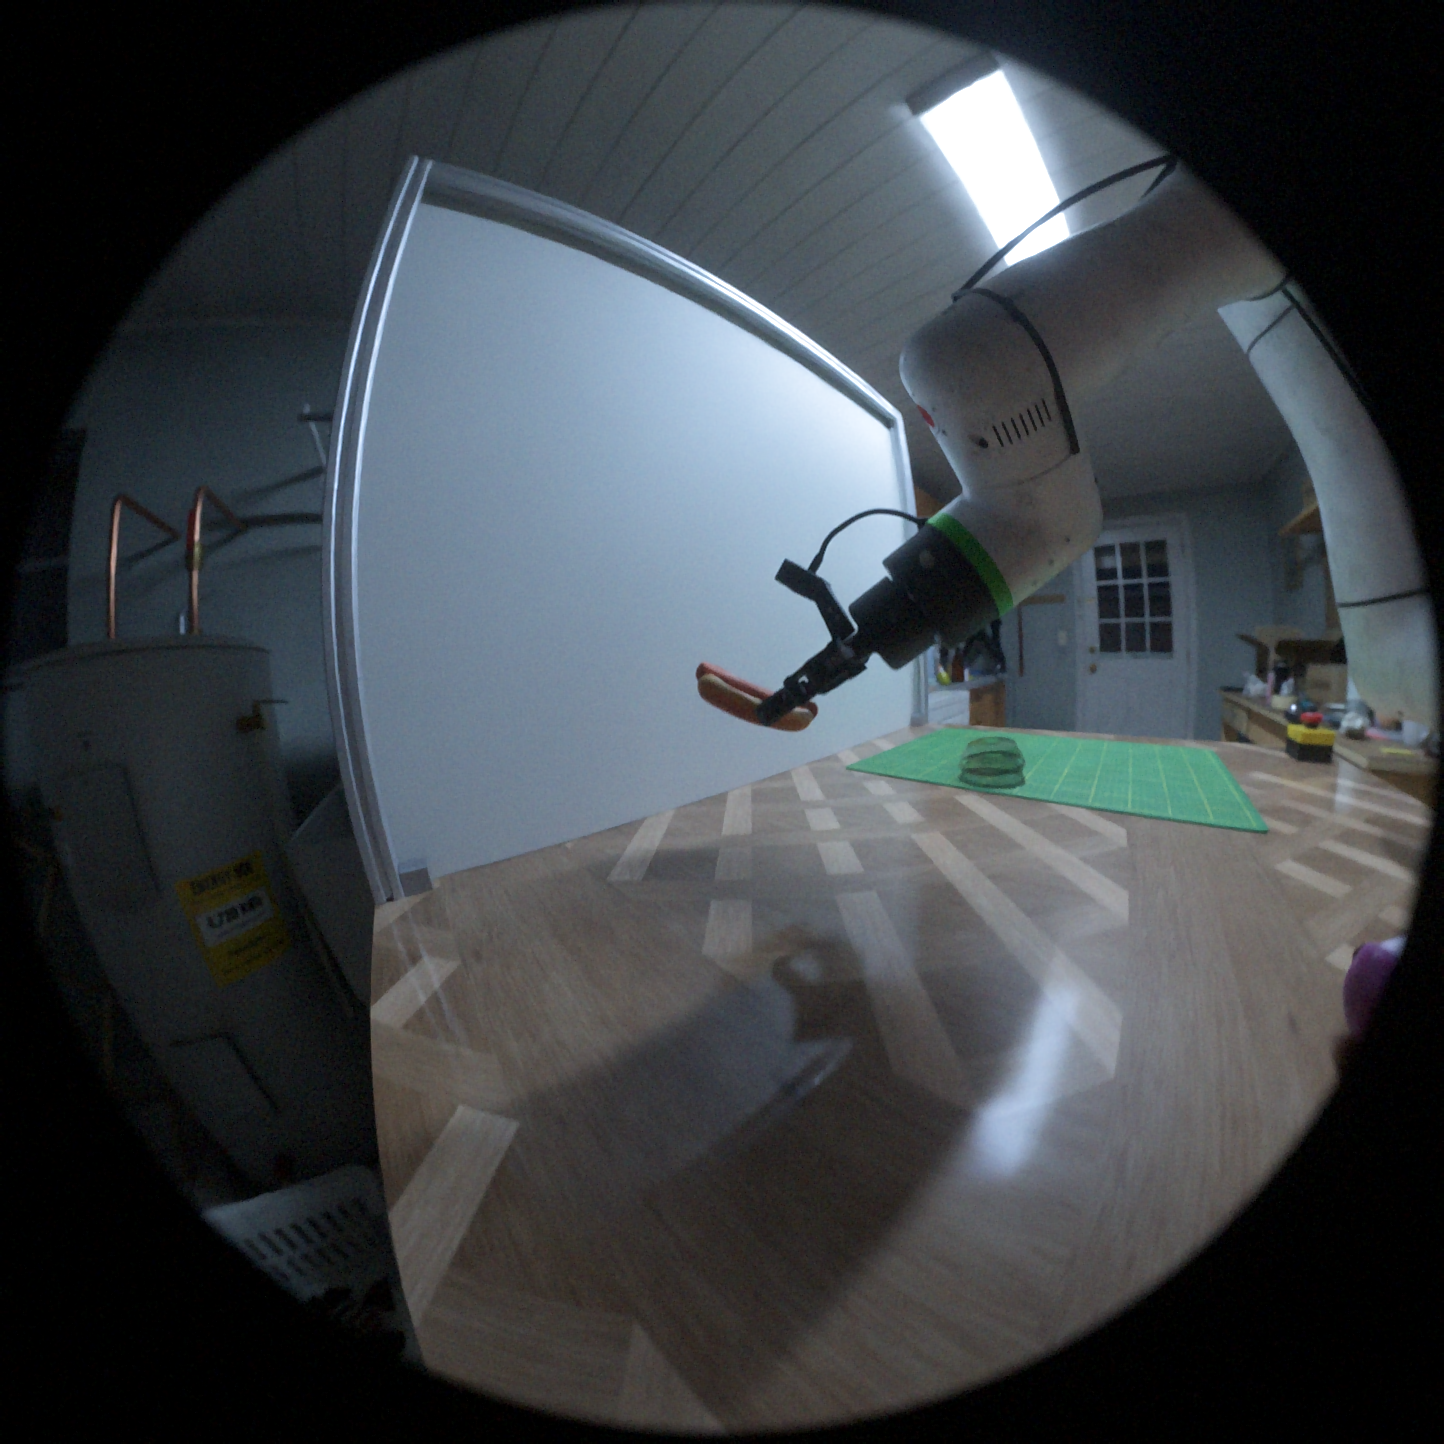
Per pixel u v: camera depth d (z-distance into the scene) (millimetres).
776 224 698
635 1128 131
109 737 274
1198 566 1849
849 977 220
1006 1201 77
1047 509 229
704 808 552
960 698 1477
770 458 651
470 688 382
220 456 588
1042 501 225
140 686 317
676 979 232
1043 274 131
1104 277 114
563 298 387
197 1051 301
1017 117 264
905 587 301
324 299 600
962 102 270
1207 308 105
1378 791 185
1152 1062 104
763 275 888
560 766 450
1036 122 275
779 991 216
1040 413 179
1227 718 1271
